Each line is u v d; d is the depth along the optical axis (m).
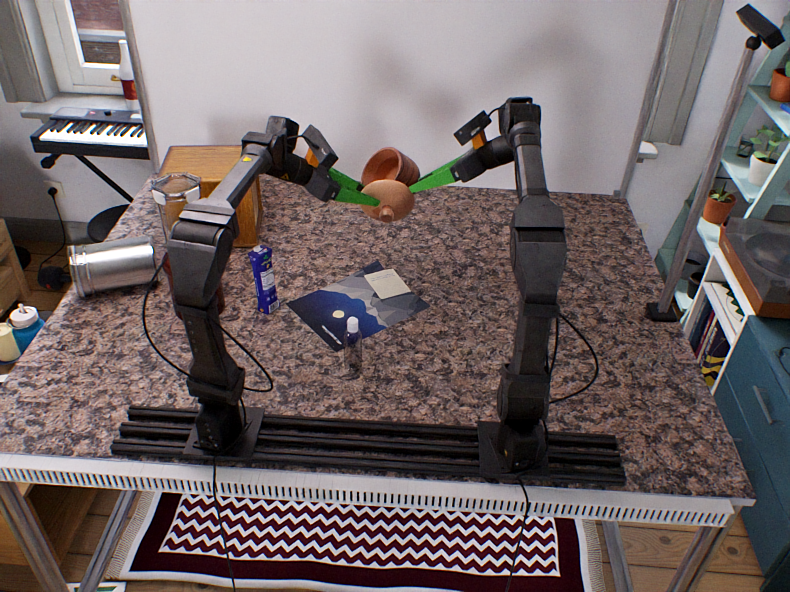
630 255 1.868
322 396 1.411
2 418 1.335
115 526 1.928
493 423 1.333
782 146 2.841
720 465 1.301
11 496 1.387
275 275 1.742
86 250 1.591
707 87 2.720
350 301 1.665
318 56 1.922
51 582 1.573
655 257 3.188
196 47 1.924
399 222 1.966
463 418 1.376
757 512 2.078
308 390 1.424
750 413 2.173
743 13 1.290
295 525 2.188
